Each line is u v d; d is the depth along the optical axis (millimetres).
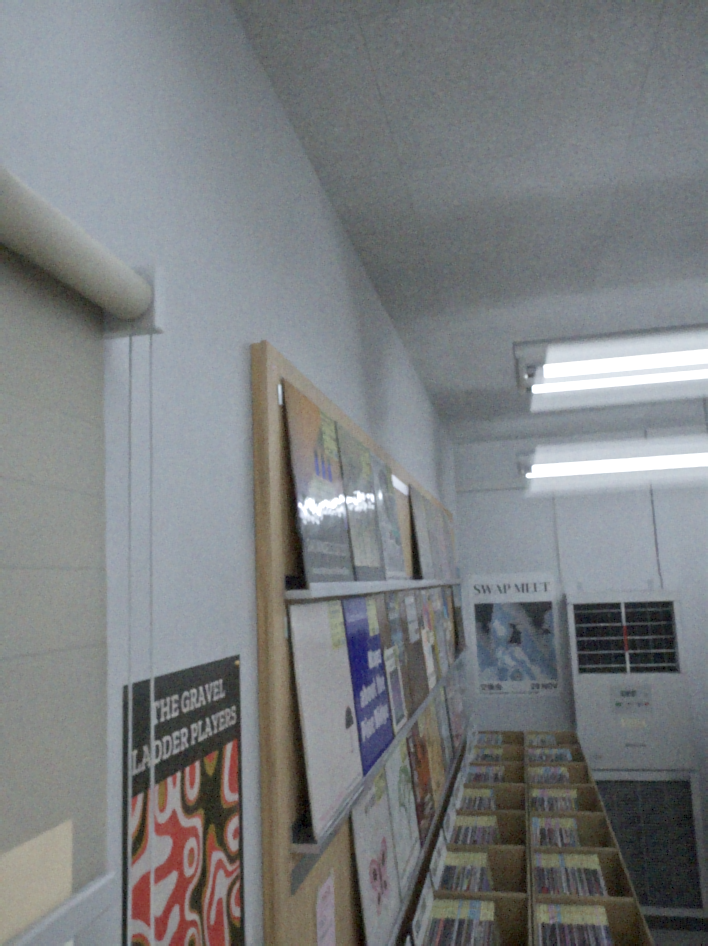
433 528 2929
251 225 1149
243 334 1078
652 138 1522
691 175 1671
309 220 1512
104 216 717
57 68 656
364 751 1390
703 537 4476
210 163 999
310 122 1423
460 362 3036
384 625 1797
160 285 686
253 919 958
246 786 967
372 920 1374
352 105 1378
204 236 960
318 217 1591
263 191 1222
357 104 1375
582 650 4361
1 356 536
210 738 865
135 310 663
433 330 2634
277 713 1022
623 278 2240
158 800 736
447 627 3160
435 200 1734
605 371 1934
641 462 3554
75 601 597
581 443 4695
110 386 705
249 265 1126
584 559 4598
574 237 1954
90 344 655
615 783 4142
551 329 2676
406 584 1972
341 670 1318
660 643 4280
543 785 2857
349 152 1527
